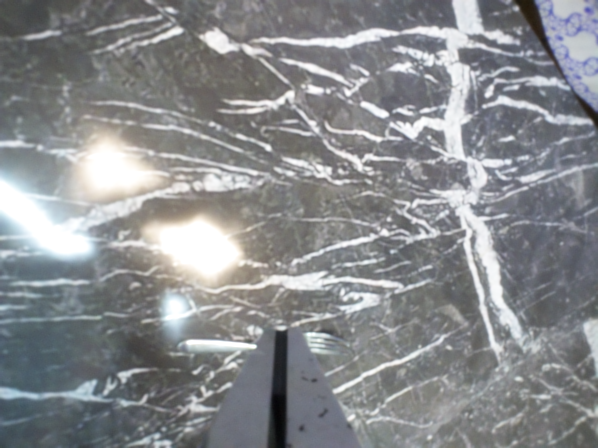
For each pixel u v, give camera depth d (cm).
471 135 51.0
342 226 47.0
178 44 39.1
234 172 42.4
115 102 38.1
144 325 41.4
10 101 35.5
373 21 45.1
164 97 39.3
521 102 52.8
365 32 44.9
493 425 58.4
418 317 52.0
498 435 59.0
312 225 45.8
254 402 8.7
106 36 37.2
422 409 54.0
